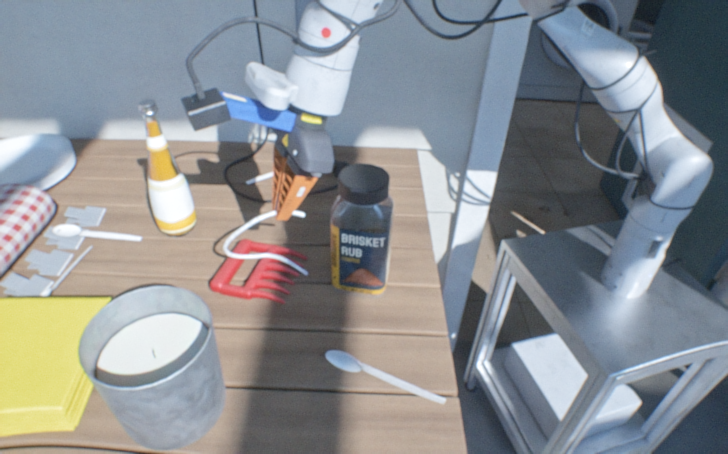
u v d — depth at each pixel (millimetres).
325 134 552
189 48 939
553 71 3109
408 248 756
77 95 1008
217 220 798
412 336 606
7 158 896
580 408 868
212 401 478
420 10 889
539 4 612
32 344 520
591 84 692
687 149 742
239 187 883
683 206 781
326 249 742
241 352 579
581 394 850
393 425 506
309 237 766
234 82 988
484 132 1019
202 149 1000
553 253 1028
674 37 1717
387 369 565
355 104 1009
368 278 631
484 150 1046
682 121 1636
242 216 809
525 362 1173
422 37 918
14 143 928
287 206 604
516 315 1632
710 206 1487
